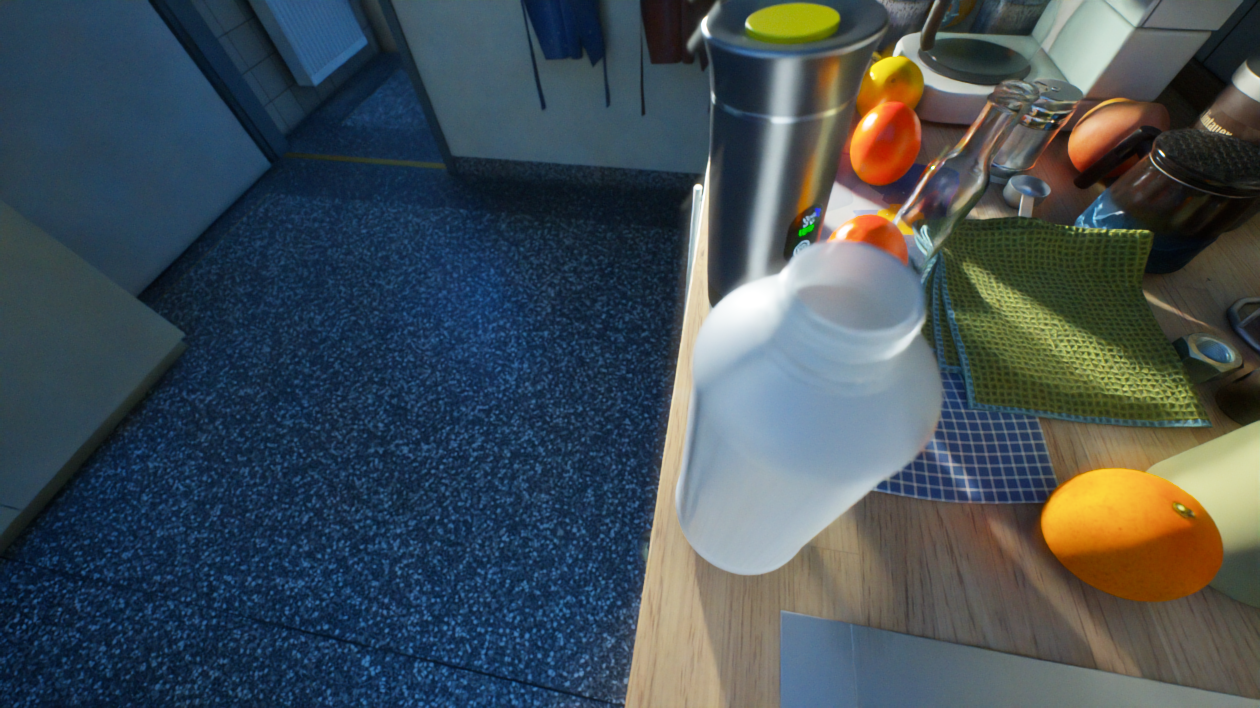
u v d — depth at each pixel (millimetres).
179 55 1785
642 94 1583
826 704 248
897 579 284
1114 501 247
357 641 1056
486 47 1645
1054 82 455
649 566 294
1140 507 239
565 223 1903
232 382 1493
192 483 1294
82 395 1269
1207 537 228
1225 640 259
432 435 1357
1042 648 261
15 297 1118
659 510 314
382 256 1824
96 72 1545
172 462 1334
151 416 1428
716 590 284
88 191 1557
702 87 1626
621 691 986
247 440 1368
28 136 1402
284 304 1689
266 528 1214
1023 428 337
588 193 2017
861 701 248
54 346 1200
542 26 1505
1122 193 400
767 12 206
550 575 1124
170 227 1817
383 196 2058
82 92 1515
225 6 2032
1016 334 376
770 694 253
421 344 1558
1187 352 353
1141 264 398
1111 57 489
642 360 1488
